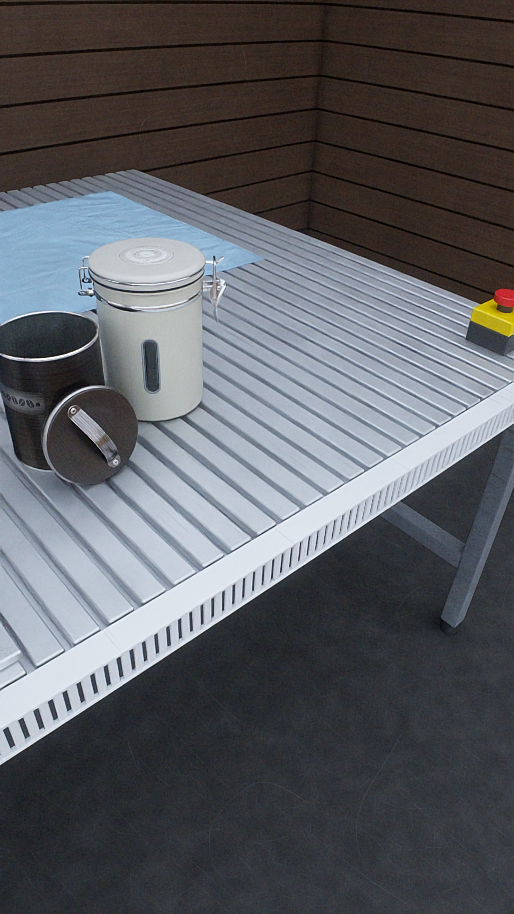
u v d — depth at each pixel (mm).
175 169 2006
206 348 949
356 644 1399
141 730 1222
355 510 688
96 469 674
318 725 1244
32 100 1601
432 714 1270
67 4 1547
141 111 1829
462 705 1288
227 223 1385
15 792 1116
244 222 1395
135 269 677
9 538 616
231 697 1286
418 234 2224
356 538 1660
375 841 1076
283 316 1027
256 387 852
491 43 1790
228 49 1931
